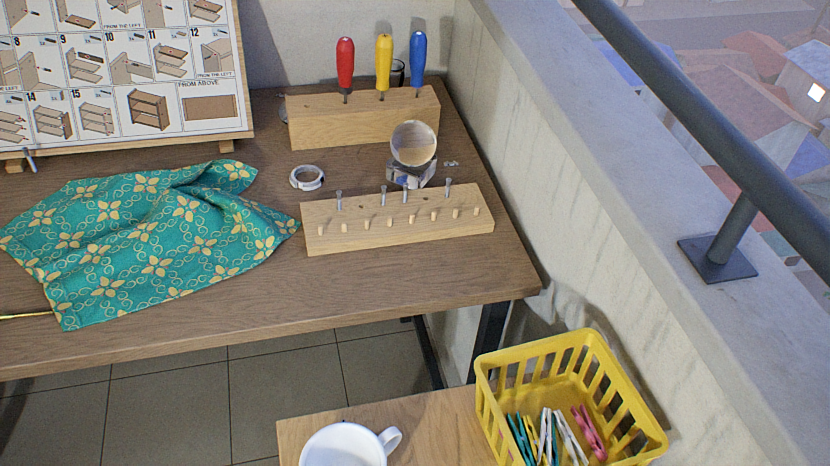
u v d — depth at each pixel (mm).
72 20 1037
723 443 628
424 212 1028
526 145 1012
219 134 1120
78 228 978
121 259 926
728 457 623
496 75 1102
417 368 1769
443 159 1165
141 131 1101
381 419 787
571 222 890
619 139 818
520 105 1016
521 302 1117
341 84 1117
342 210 1019
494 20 1048
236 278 933
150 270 928
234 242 979
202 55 1096
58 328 852
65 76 1053
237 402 1660
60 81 1053
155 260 942
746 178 591
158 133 1108
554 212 940
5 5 1010
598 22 808
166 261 942
